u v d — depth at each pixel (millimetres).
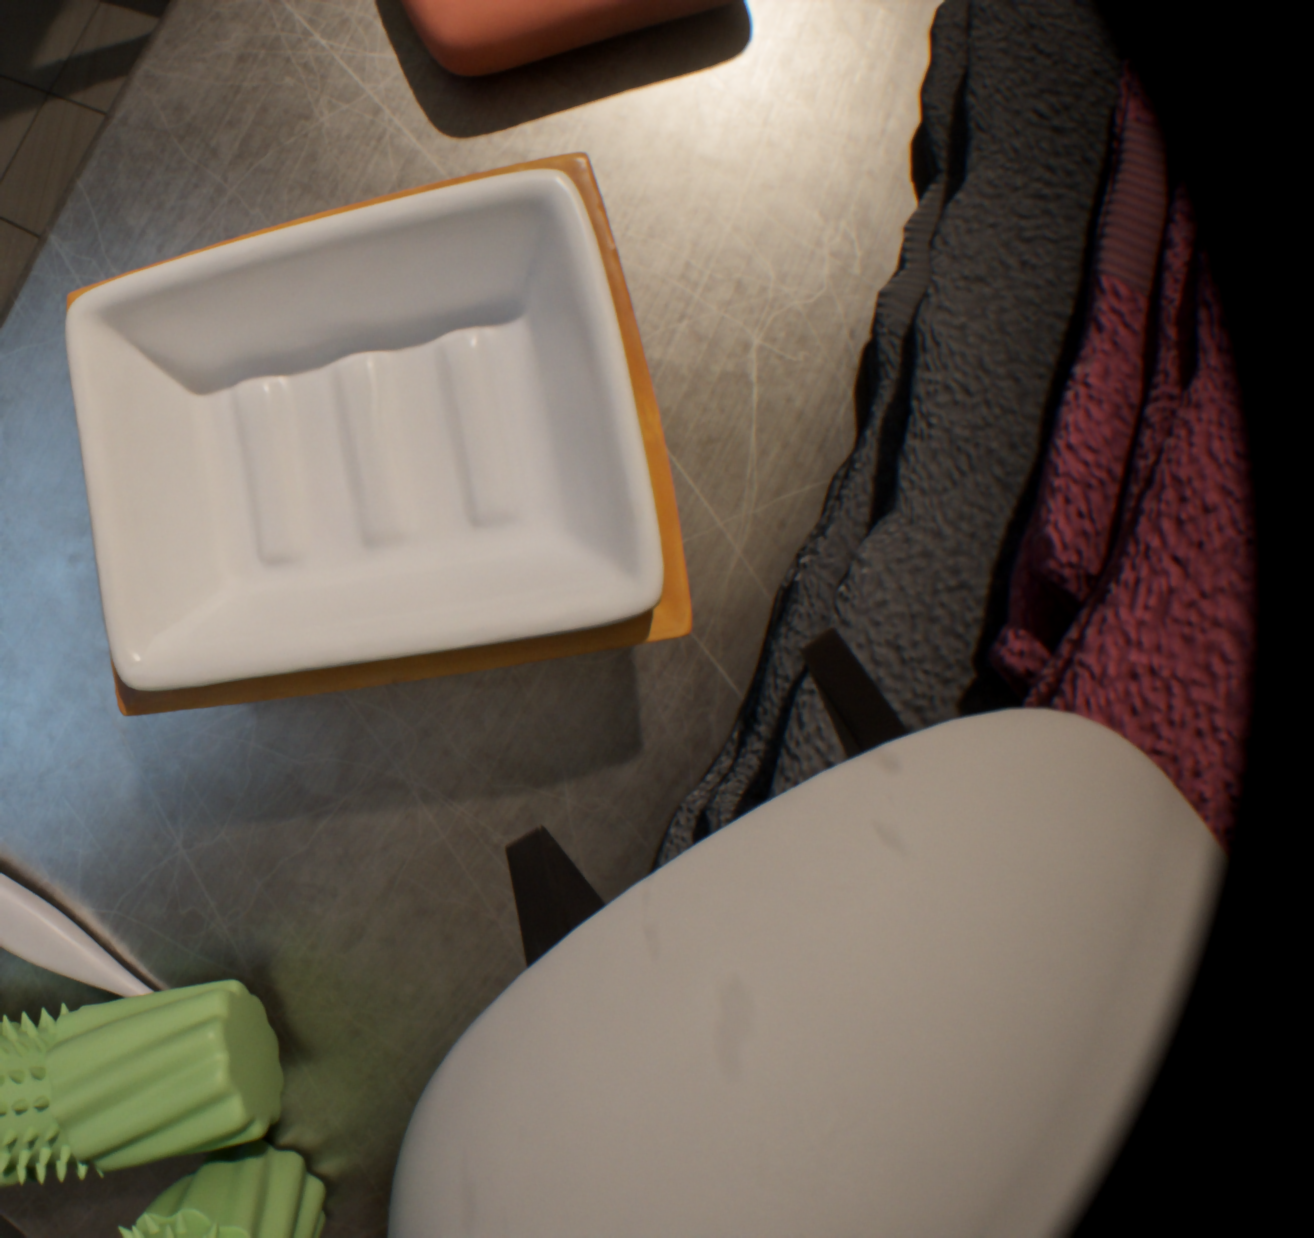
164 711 224
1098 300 95
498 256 189
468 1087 63
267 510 224
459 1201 55
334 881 243
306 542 222
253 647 202
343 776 242
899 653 133
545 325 189
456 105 225
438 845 230
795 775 145
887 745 54
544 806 219
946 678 127
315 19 241
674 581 173
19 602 285
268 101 248
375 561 215
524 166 185
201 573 228
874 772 51
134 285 211
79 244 275
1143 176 85
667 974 52
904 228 163
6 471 287
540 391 197
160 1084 218
